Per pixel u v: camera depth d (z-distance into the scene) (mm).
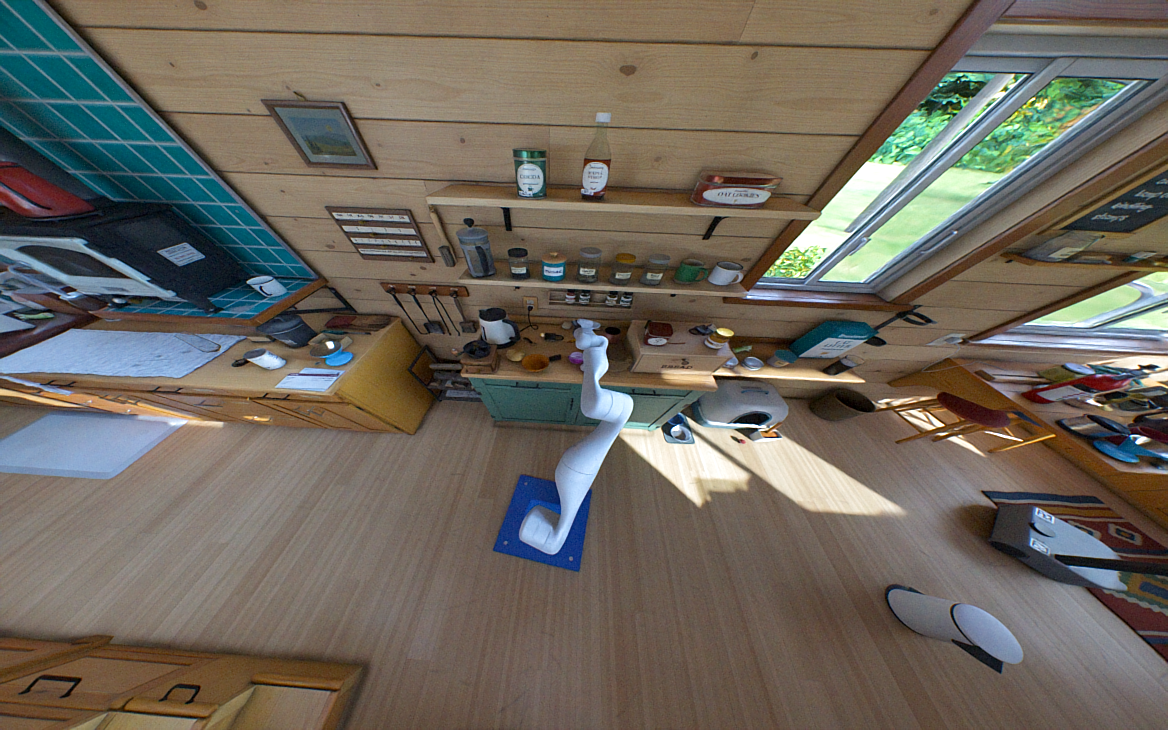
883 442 1781
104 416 1771
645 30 547
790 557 1293
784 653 1057
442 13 544
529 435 1753
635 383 1098
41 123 732
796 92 612
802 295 1175
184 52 616
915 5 502
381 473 1544
